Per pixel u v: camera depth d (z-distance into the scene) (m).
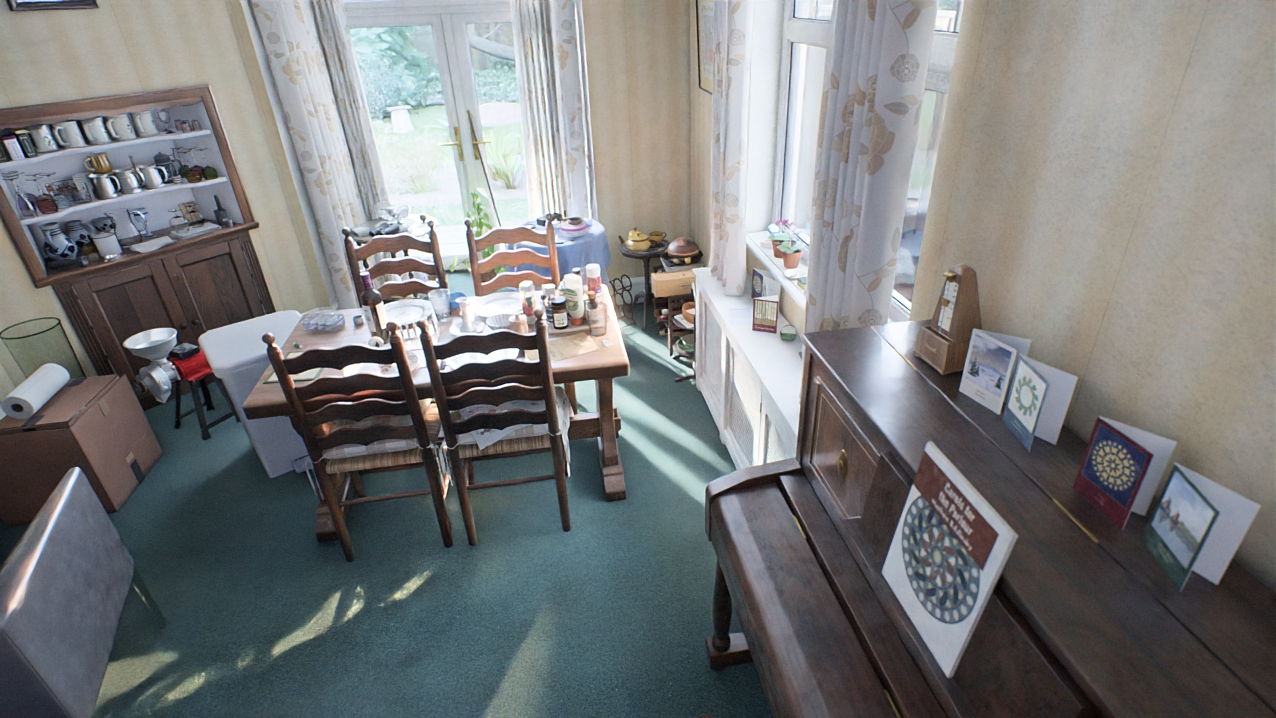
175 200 3.893
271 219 4.037
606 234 4.539
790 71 2.952
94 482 2.888
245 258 3.957
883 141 1.632
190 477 3.186
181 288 3.716
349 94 4.584
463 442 2.522
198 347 3.403
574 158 4.410
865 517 1.354
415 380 2.426
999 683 0.976
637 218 4.523
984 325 1.563
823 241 1.959
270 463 3.130
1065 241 1.289
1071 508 1.101
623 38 3.975
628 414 3.547
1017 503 1.116
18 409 2.781
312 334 2.783
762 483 1.832
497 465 3.197
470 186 5.139
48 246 3.340
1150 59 1.071
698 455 3.220
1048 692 0.885
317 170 4.069
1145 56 1.079
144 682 2.229
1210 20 0.970
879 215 1.718
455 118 4.902
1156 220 1.092
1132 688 0.822
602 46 3.976
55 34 3.045
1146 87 1.083
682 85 4.162
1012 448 1.246
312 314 2.960
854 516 1.524
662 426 3.441
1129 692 0.817
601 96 4.109
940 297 1.479
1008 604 0.973
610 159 4.302
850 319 1.863
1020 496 1.130
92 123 3.333
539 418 2.510
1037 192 1.348
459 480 2.583
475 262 3.259
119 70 3.265
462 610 2.451
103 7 3.156
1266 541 0.975
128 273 3.495
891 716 1.243
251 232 3.962
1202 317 1.033
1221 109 0.969
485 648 2.306
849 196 1.800
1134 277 1.146
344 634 2.374
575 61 4.143
